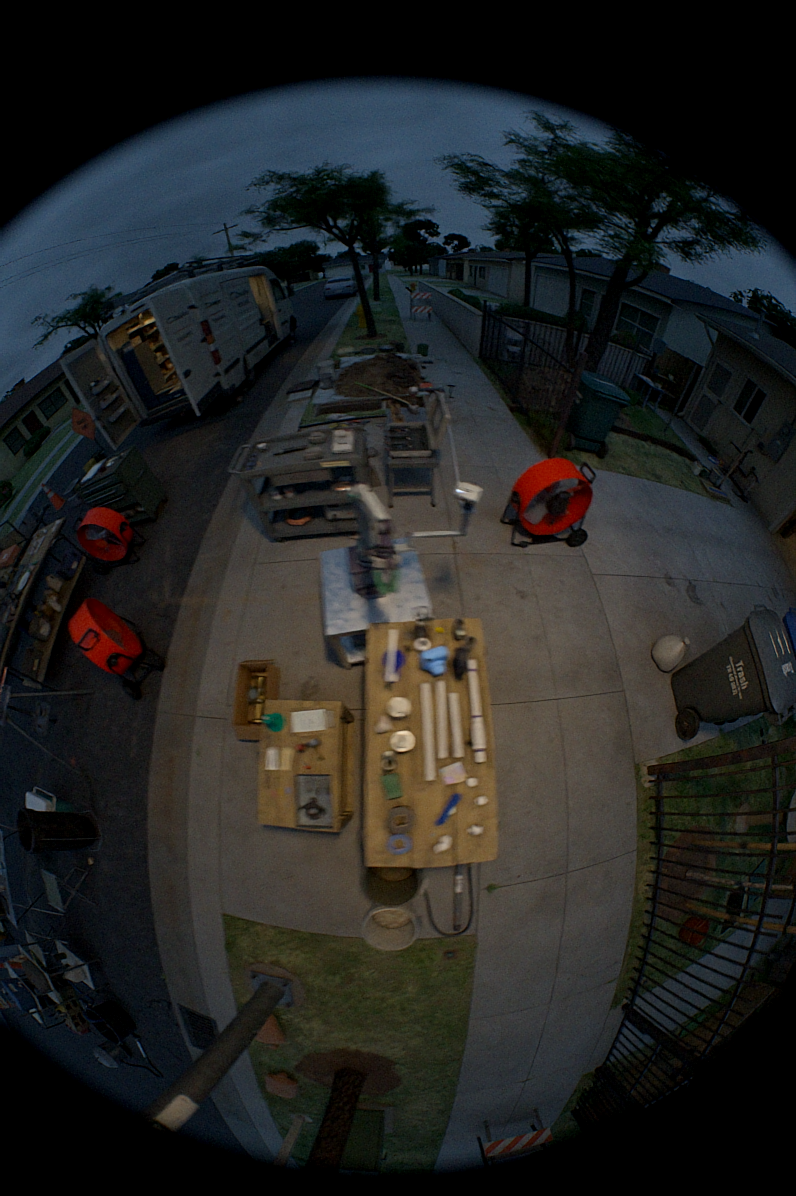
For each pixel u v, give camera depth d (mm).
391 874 1515
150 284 1734
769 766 597
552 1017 786
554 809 1600
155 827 1646
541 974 1039
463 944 1256
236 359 3654
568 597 2231
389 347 4969
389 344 5097
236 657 2191
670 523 2563
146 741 1940
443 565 2416
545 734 1819
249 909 1402
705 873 1075
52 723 1997
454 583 2340
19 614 1613
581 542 2379
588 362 3500
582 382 2310
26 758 1805
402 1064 688
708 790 1407
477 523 2590
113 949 1026
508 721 1880
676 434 3634
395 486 2534
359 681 2064
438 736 1168
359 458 1819
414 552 1757
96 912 1190
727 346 1746
